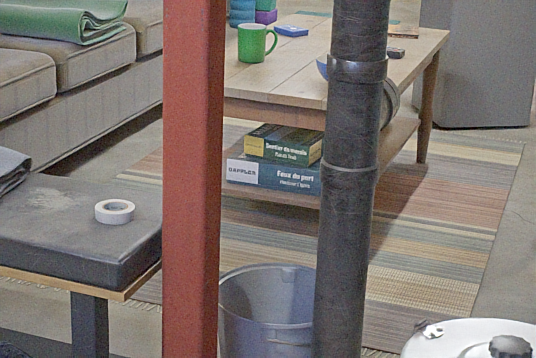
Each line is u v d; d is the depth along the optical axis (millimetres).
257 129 2650
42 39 2966
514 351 701
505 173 3253
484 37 3586
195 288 1572
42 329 2172
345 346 1676
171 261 1571
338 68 1512
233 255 2562
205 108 1466
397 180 3147
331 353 1681
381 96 1547
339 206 1587
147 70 3406
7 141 2655
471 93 3655
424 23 3807
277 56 2754
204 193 1514
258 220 2790
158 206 1691
